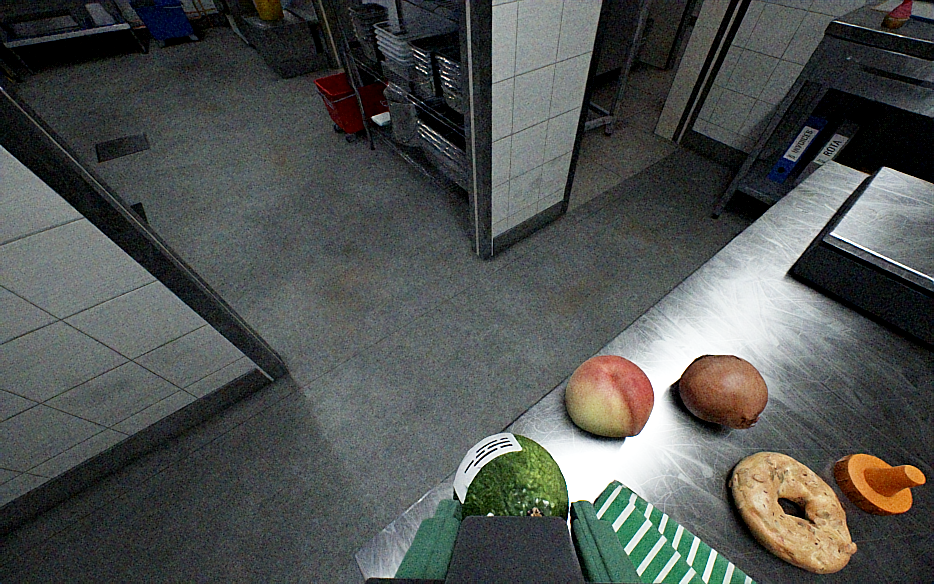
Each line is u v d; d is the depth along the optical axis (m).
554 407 0.379
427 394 1.329
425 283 1.669
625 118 2.701
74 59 3.420
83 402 0.959
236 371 1.221
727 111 2.140
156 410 1.118
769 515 0.293
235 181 2.175
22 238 0.688
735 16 1.893
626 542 0.287
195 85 3.054
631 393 0.310
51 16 3.107
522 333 1.498
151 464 1.175
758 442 0.357
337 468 1.170
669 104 2.382
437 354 1.435
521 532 0.095
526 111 1.315
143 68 3.286
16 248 0.692
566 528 0.097
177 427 1.205
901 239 0.424
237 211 1.996
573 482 0.334
